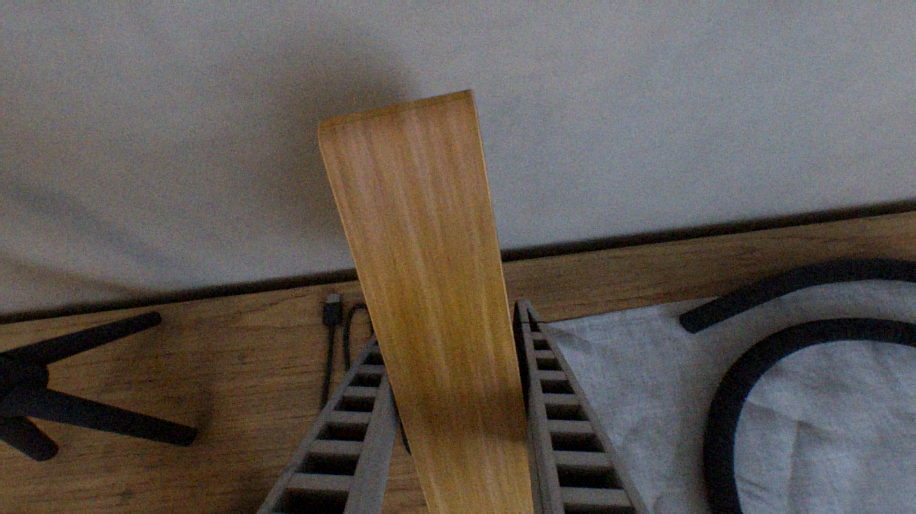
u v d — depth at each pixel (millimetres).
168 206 243
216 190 233
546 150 227
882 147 255
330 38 153
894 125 235
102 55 151
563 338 294
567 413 109
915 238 302
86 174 210
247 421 291
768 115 217
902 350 266
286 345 316
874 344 269
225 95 172
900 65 192
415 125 88
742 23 163
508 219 298
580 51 168
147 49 150
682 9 155
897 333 255
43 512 277
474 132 88
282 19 144
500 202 274
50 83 159
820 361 268
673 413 263
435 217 95
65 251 281
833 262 285
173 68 158
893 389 255
